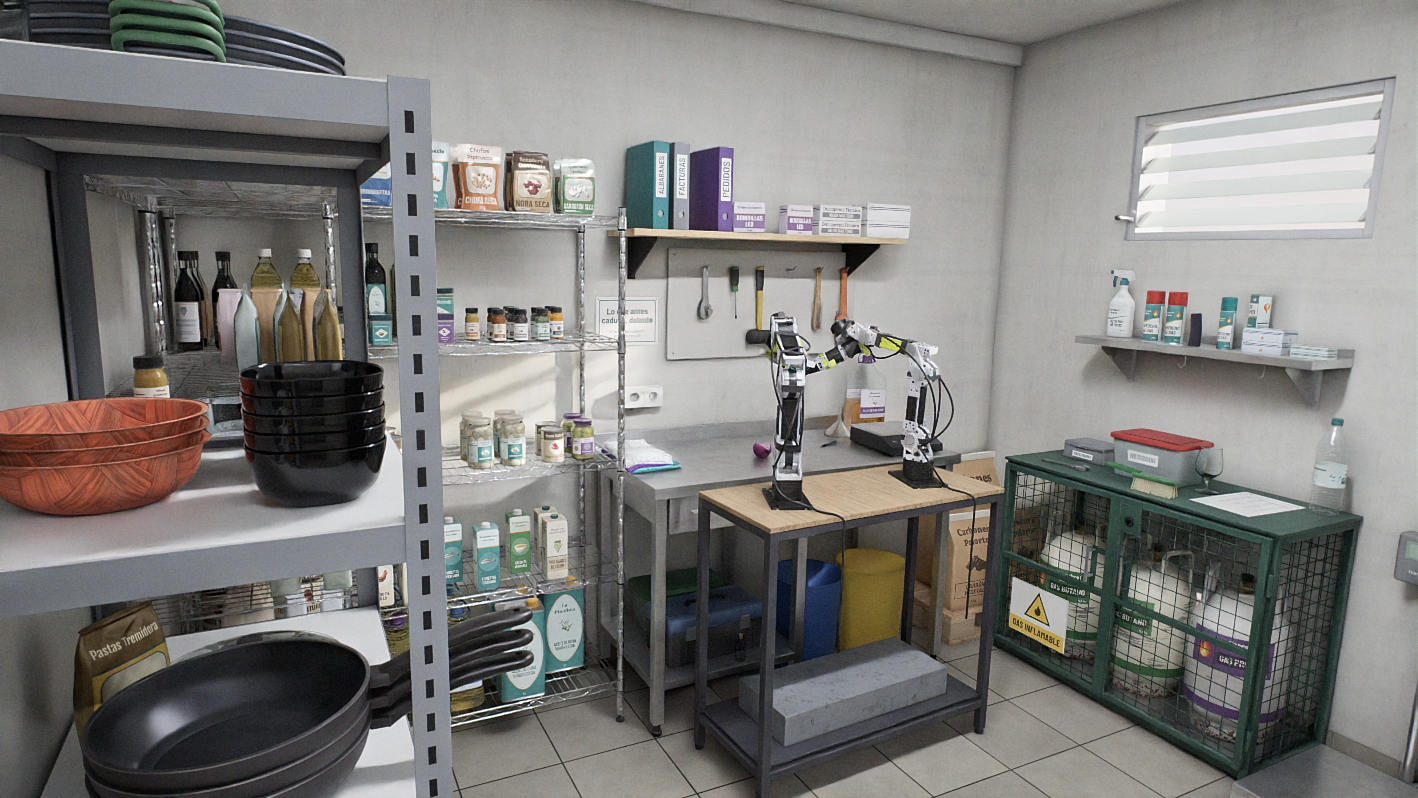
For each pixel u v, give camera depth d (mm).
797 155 3448
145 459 817
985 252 4000
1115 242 3492
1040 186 3820
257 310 1805
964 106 3805
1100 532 3635
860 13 3407
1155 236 3352
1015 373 4012
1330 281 2781
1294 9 2832
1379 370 2670
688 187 2952
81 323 1363
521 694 2791
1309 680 2907
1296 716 2778
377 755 1152
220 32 873
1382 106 2640
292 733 1095
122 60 672
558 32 2933
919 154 3732
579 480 3205
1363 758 2765
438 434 829
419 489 829
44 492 786
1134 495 2948
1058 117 3711
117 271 1804
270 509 864
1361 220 2704
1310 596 2694
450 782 892
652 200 2906
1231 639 2772
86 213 1344
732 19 3224
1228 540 3135
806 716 2593
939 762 2758
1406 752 2596
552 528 2763
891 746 2844
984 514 3718
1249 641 2602
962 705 2862
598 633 3335
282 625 1545
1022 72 3875
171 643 1465
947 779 2668
